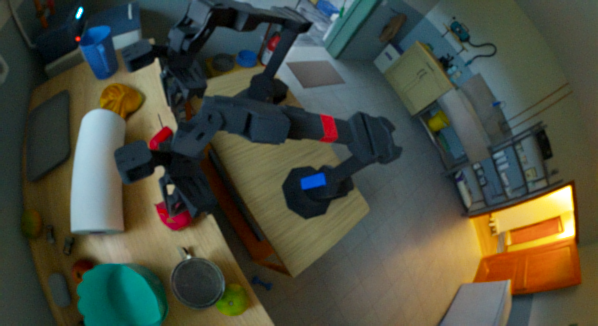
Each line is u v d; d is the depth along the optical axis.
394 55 2.483
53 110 0.370
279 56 0.575
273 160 0.771
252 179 0.718
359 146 0.334
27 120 0.312
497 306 1.117
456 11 1.513
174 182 0.257
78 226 0.254
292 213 0.727
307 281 1.364
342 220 0.788
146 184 0.447
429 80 2.164
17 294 0.127
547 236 2.024
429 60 2.017
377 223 1.750
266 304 1.215
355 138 0.334
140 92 0.512
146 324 0.330
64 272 0.280
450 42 1.872
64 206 0.334
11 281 0.125
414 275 1.721
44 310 0.193
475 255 2.360
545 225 2.444
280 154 0.790
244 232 1.197
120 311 0.315
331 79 2.214
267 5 1.073
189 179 0.281
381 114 2.347
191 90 0.277
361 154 0.345
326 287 1.392
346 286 1.445
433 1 1.623
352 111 2.142
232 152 0.725
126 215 0.404
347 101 2.175
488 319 1.083
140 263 0.381
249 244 1.182
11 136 0.231
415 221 1.957
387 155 0.352
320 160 0.846
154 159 0.223
